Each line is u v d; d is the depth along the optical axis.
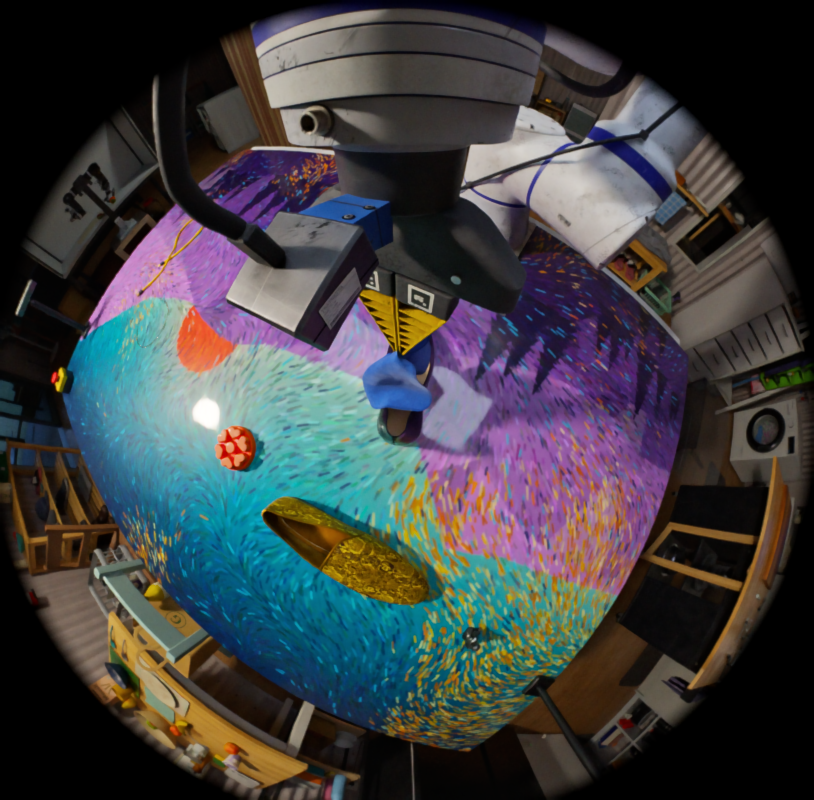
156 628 0.338
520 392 0.430
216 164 1.829
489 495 0.400
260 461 0.408
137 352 0.449
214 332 0.452
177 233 0.523
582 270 0.483
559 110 1.350
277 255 0.066
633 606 0.952
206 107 1.059
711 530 0.694
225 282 0.474
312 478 0.405
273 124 1.218
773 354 0.487
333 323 0.082
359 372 0.435
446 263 0.112
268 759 0.298
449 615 0.363
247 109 1.434
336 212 0.074
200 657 0.474
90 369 0.446
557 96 1.276
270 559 0.379
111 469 0.397
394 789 0.372
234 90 1.066
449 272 0.117
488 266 0.103
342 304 0.080
